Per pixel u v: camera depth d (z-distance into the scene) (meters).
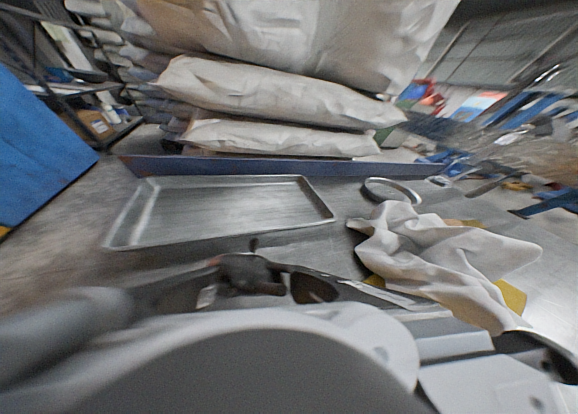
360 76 0.391
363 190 0.390
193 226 0.213
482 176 3.336
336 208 0.309
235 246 0.202
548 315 0.202
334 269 0.201
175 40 0.281
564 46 5.515
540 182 4.091
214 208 0.247
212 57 0.303
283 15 0.274
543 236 0.365
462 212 0.390
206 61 0.292
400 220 0.274
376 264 0.192
